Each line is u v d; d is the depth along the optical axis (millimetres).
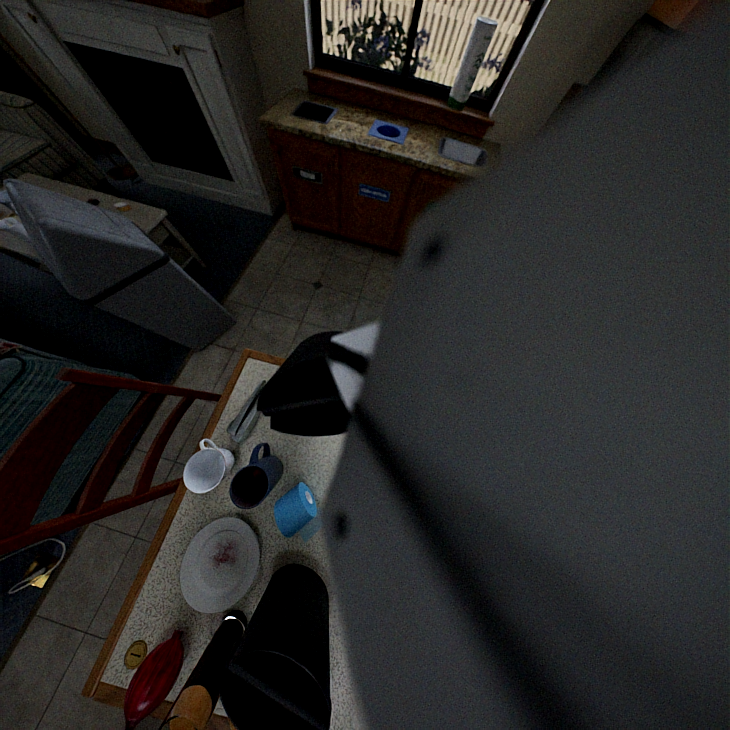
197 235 1600
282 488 429
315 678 225
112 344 1218
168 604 345
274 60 1097
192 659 324
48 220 510
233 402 482
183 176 1623
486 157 1084
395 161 1049
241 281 1478
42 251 609
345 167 1129
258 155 1377
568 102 951
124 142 1453
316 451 462
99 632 786
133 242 672
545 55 865
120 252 654
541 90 955
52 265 608
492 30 845
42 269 1208
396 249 1579
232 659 231
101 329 1245
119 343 1224
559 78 909
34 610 785
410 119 1169
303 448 461
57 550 860
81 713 706
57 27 967
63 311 1262
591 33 789
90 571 848
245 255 1571
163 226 1128
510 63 957
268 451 433
